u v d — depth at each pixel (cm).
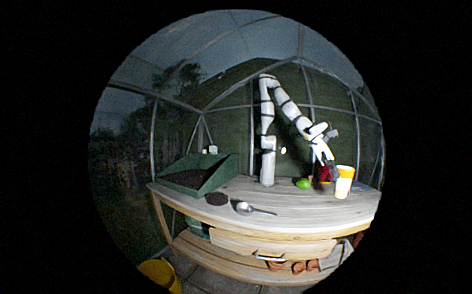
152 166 64.8
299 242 27.2
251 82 96.4
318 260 33.4
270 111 58.5
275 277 35.5
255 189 62.4
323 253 20.8
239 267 47.9
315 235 24.8
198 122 114.1
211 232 37.7
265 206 42.1
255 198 50.1
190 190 48.0
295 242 27.8
